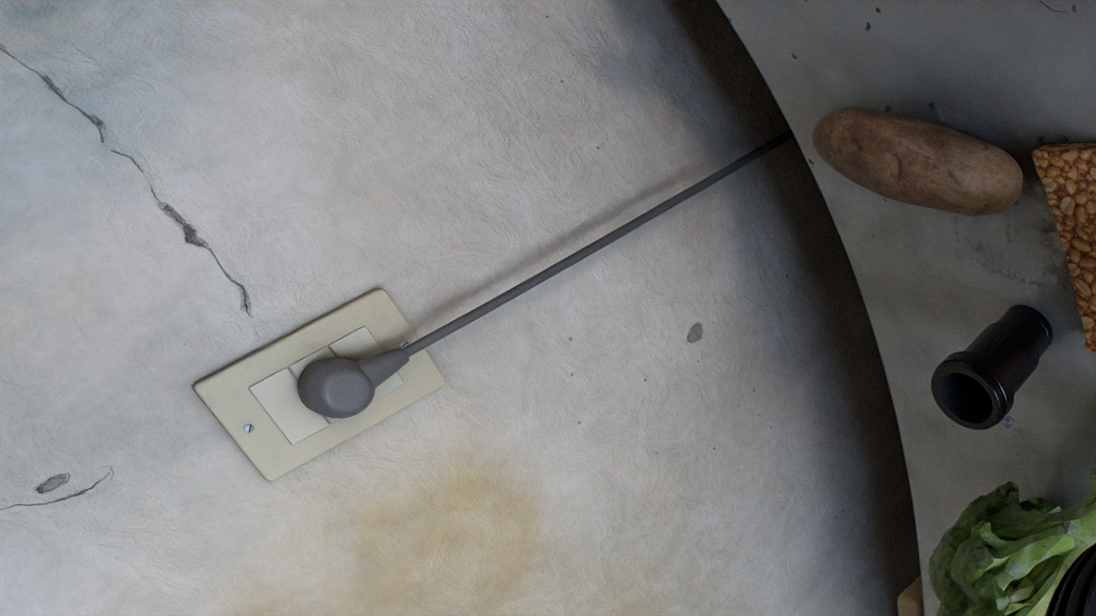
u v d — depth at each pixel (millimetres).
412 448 508
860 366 574
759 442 567
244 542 504
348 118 447
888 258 367
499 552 542
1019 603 298
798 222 524
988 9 200
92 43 411
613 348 518
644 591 580
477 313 466
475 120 460
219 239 453
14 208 429
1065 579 153
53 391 459
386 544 523
